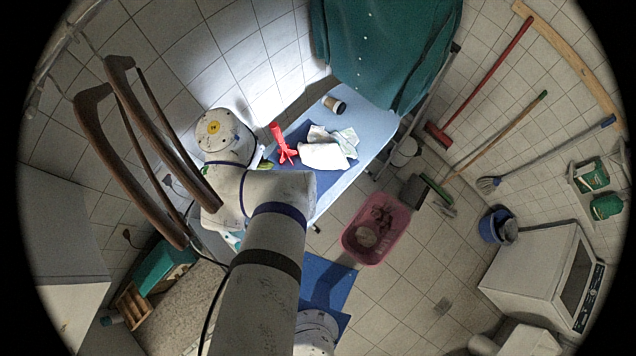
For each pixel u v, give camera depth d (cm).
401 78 62.2
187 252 81.3
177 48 41.8
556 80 54.0
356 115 101.3
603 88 31.1
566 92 52.2
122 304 67.4
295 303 24.5
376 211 171.2
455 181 180.5
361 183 182.7
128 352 57.4
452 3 30.5
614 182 42.0
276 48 72.1
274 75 83.5
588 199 60.1
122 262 68.9
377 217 170.2
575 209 78.1
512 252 134.1
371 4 46.7
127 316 65.6
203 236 98.9
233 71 65.1
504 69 78.6
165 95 49.3
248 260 25.8
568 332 53.3
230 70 63.7
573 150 64.3
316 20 66.6
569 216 85.6
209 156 41.8
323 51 82.9
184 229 22.4
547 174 91.8
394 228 162.7
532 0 38.1
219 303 79.2
